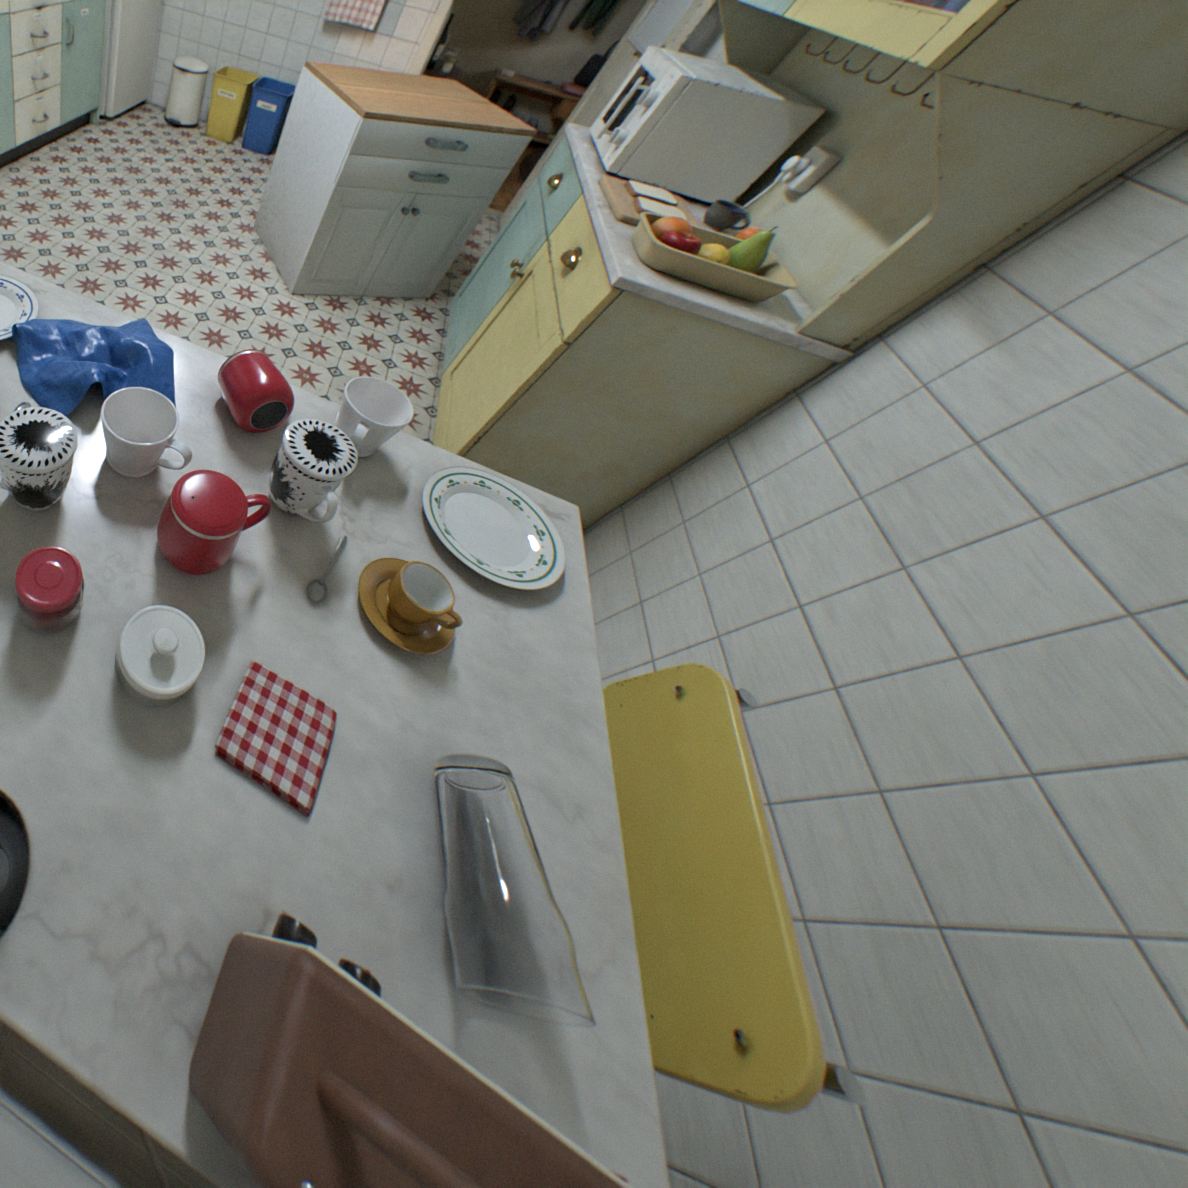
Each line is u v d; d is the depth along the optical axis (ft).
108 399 2.174
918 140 3.473
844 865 2.362
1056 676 2.040
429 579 1.985
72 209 8.851
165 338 2.937
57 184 9.377
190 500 1.810
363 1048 0.896
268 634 1.893
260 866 1.453
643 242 3.790
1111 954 1.697
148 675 1.591
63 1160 1.079
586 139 5.817
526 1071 1.267
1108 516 2.091
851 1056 2.105
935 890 2.089
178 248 8.501
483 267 7.263
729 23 5.194
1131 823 1.763
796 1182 2.097
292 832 1.514
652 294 3.564
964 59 2.483
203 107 12.493
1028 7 2.329
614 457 4.429
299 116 7.672
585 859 1.574
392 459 2.566
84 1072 1.168
